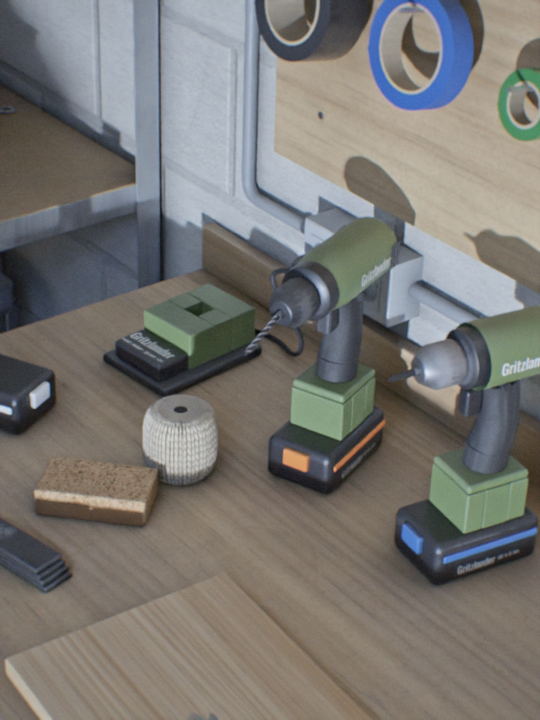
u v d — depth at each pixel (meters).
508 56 1.419
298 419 1.582
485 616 1.413
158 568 1.458
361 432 1.586
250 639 1.349
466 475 1.428
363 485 1.583
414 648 1.373
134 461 1.608
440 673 1.346
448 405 1.667
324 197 1.769
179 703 1.279
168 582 1.441
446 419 1.677
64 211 1.952
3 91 2.266
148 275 2.080
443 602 1.428
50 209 1.937
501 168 1.469
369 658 1.360
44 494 1.509
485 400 1.399
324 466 1.544
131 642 1.342
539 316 1.381
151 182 2.016
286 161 1.806
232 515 1.533
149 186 2.017
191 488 1.570
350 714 1.274
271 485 1.578
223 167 1.914
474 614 1.414
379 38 1.461
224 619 1.371
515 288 1.562
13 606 1.406
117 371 1.759
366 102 1.597
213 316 1.760
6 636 1.371
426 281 1.669
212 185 1.945
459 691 1.327
